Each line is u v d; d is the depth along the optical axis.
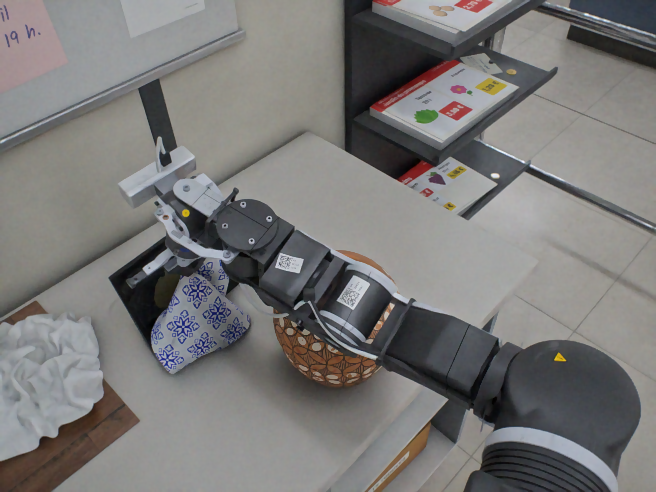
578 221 2.320
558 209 2.370
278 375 0.867
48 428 0.804
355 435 0.799
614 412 0.451
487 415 0.529
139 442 0.800
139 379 0.869
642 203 2.382
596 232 2.275
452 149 1.262
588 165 2.559
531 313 2.014
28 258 0.952
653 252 2.195
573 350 0.495
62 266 1.010
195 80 1.017
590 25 1.454
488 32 1.117
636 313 2.002
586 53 3.230
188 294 0.826
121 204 1.036
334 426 0.809
